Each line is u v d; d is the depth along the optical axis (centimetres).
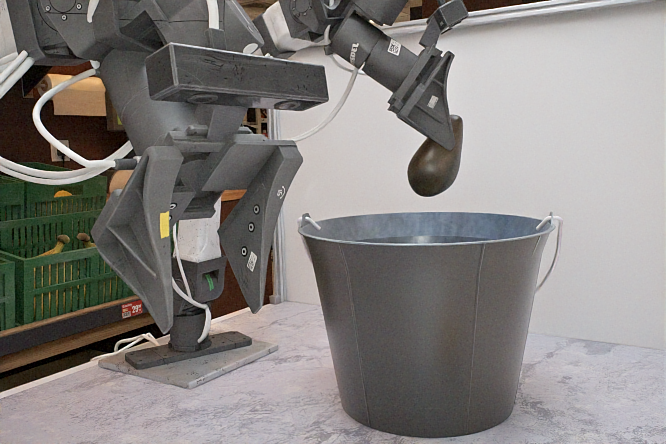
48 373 216.8
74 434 80.3
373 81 127.4
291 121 139.3
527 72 111.0
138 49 47.7
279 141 46.6
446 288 70.7
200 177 46.5
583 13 105.1
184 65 36.9
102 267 172.4
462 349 73.0
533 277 77.1
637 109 102.4
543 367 98.4
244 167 46.5
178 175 46.0
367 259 71.8
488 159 116.6
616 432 76.1
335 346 81.1
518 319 76.2
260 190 47.7
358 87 129.4
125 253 45.1
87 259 167.8
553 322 113.6
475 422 76.3
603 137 105.6
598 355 102.9
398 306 72.2
